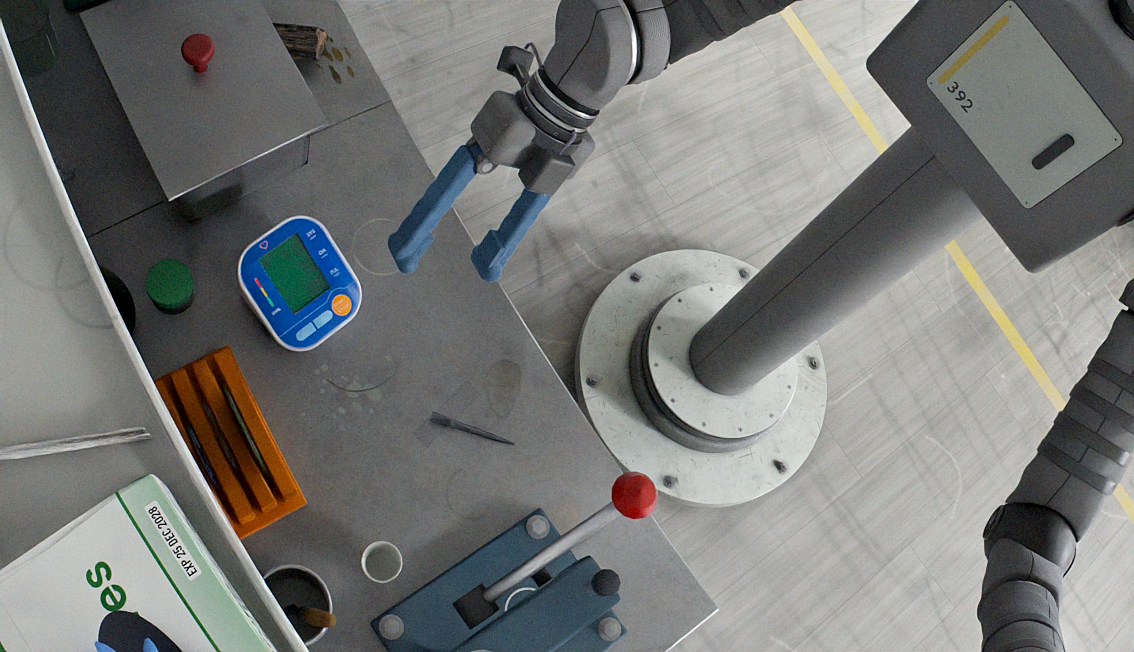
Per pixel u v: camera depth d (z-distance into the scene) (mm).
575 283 1901
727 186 2174
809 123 2363
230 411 747
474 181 1864
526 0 2079
